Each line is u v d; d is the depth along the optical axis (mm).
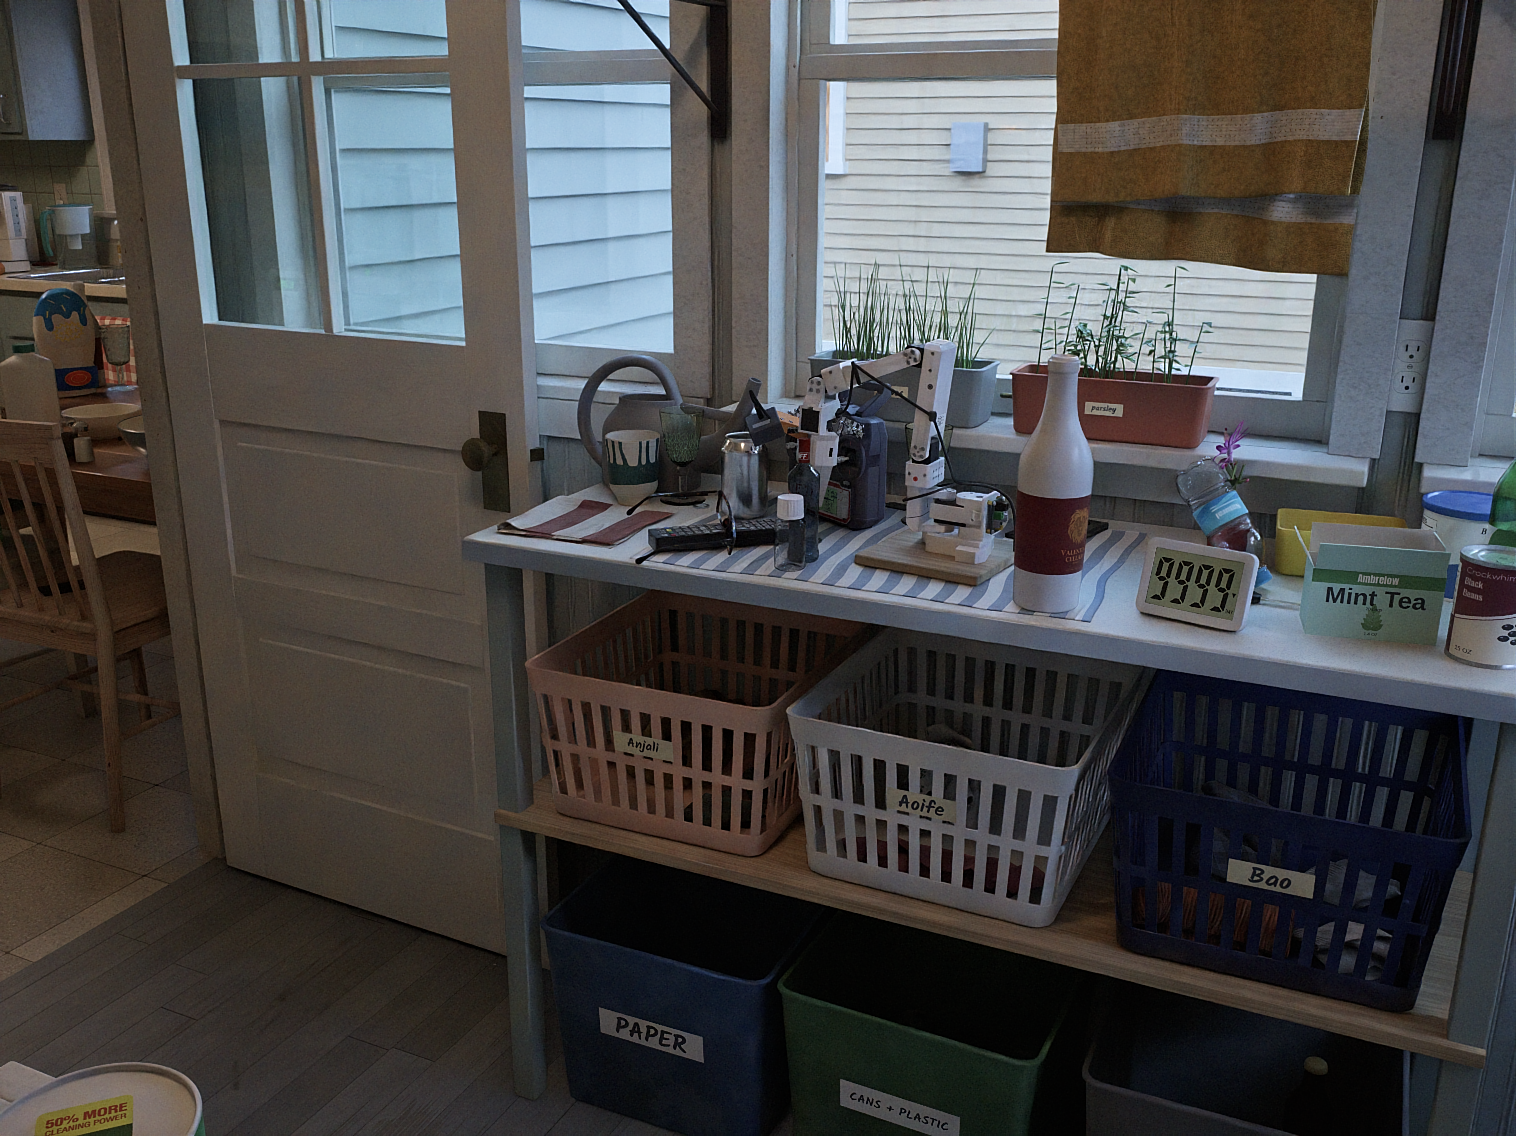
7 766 3241
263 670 2582
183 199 2350
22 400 2952
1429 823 1780
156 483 2631
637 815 1903
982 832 1667
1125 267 1811
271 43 2375
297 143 2222
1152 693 1828
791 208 2081
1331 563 1460
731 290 2103
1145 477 1896
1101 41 1487
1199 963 1603
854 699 2089
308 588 2469
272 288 2476
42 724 3474
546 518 1915
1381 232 1690
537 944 2064
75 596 2837
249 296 2523
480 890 2460
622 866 2237
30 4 5210
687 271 2111
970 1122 1796
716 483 2138
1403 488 1770
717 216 2080
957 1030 2193
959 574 1649
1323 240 1469
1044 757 2087
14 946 2520
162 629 2974
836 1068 1872
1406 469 1762
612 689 1837
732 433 1936
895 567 1695
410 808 2504
